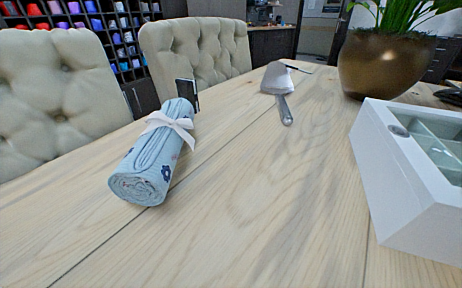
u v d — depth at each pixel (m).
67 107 0.315
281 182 0.242
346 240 0.169
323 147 0.304
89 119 0.344
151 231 0.185
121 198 0.205
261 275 0.148
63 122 0.339
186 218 0.199
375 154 0.215
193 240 0.177
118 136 0.349
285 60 0.962
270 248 0.169
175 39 0.496
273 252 0.165
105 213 0.202
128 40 1.318
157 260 0.160
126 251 0.166
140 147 0.209
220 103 0.471
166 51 0.473
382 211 0.171
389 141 0.189
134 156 0.194
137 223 0.193
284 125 0.370
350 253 0.158
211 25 0.578
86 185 0.239
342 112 0.418
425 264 0.142
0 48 0.227
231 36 0.681
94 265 0.153
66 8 1.039
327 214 0.197
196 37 0.545
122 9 1.196
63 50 0.292
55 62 0.294
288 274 0.148
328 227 0.183
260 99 0.489
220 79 0.672
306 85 0.591
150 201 0.211
